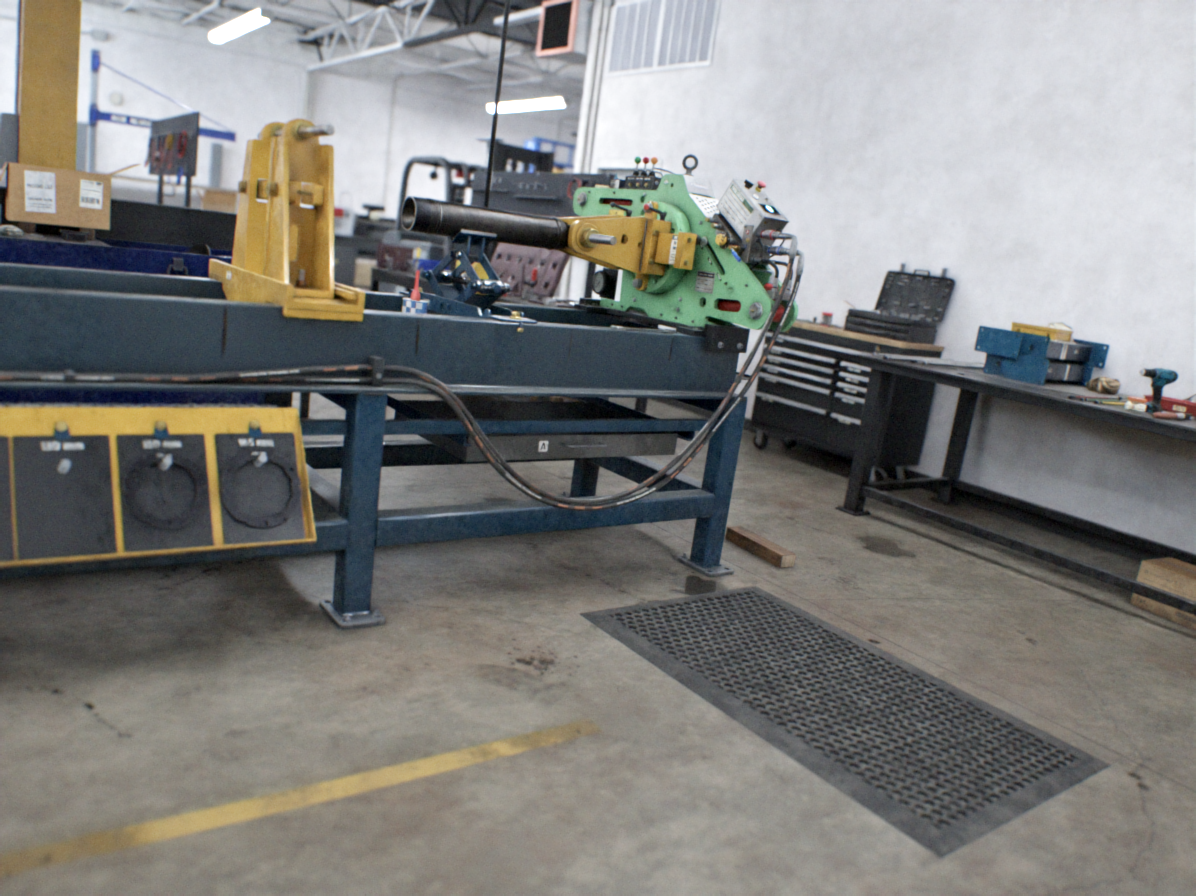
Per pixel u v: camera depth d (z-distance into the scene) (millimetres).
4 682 2257
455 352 3004
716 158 7624
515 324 3113
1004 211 5593
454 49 15904
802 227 6902
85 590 2851
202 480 2420
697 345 3634
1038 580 4384
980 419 5771
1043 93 5359
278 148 2757
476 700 2530
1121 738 2806
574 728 2452
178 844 1782
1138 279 4965
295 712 2334
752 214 3544
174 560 2544
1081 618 3905
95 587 2883
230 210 9020
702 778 2294
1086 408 4077
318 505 3053
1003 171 5588
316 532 2781
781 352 6445
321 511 3031
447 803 2049
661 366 3550
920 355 5786
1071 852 2163
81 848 1724
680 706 2657
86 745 2055
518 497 4596
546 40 9294
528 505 3273
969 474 5843
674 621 3258
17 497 2164
